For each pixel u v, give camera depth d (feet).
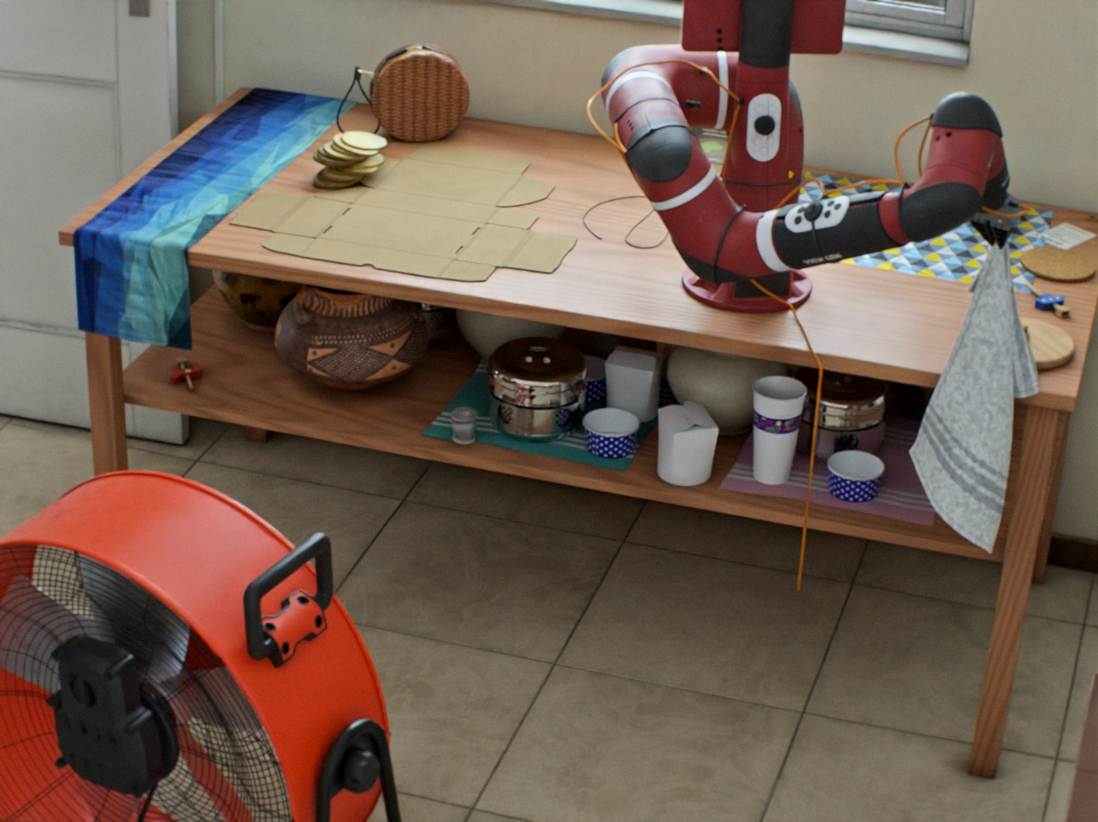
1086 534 14.377
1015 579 11.882
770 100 11.564
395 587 14.068
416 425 13.039
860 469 12.639
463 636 13.620
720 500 12.409
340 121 14.171
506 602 13.966
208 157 13.579
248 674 9.578
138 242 12.457
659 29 13.701
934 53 13.179
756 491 12.502
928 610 14.028
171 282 12.486
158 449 15.481
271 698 9.627
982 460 11.271
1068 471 14.216
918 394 13.073
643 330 11.777
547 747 12.665
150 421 15.478
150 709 10.149
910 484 12.628
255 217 12.782
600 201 13.163
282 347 13.159
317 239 12.538
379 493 15.071
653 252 12.554
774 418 12.347
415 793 12.248
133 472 10.387
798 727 12.912
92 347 12.978
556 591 14.095
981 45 13.136
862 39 13.337
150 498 10.122
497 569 14.295
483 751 12.611
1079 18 12.872
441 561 14.354
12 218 15.069
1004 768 12.588
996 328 11.034
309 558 9.728
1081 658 13.588
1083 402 13.972
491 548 14.513
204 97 14.842
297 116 14.221
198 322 14.118
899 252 12.682
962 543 12.086
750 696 13.163
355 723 9.885
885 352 11.569
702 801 12.271
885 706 13.106
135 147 14.522
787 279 11.969
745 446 12.948
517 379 12.690
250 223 12.706
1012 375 11.159
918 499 12.483
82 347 15.350
